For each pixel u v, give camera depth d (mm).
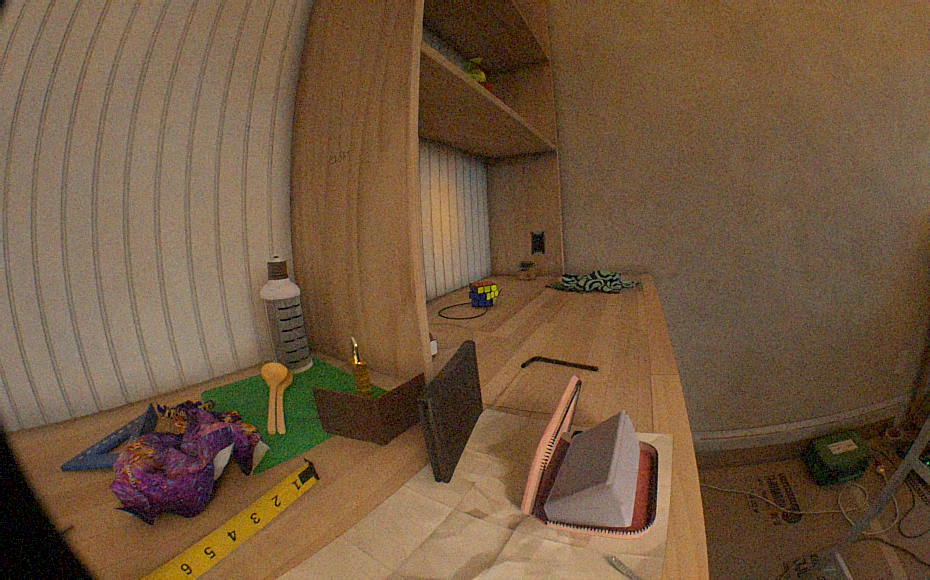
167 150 269
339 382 372
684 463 207
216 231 353
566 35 1199
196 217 320
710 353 1029
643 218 1120
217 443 147
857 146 805
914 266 688
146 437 113
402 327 400
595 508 154
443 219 987
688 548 118
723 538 587
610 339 535
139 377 190
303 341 404
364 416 253
